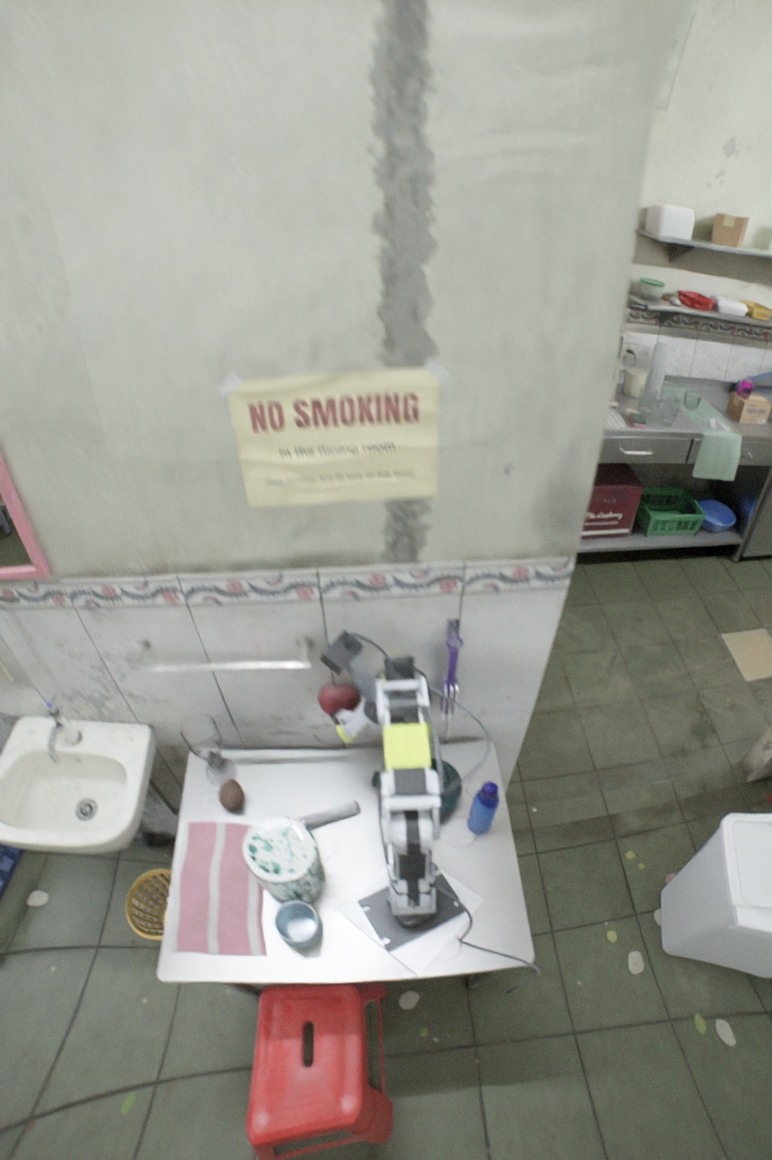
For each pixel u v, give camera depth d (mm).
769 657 2333
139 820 1038
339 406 747
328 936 899
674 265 2286
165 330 649
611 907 1519
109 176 511
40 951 1371
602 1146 1105
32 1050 1226
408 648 1078
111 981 1320
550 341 705
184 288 617
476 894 965
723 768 1899
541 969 1378
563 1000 1304
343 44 456
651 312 2449
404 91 487
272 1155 954
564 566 967
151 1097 1156
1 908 1455
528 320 684
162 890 1479
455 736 1306
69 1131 1136
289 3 435
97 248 563
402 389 738
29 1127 1147
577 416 781
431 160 542
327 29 448
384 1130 1055
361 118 504
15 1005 1287
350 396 738
